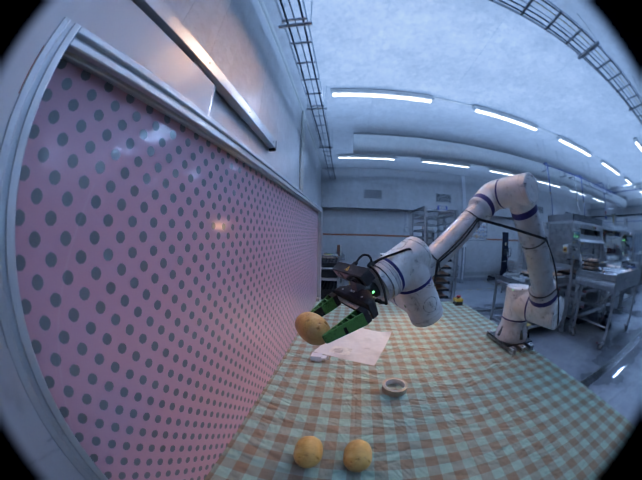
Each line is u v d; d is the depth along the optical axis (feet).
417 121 11.500
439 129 11.976
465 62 5.628
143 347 0.790
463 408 1.666
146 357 0.796
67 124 0.360
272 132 6.852
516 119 7.919
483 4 2.609
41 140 0.269
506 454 0.845
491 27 3.371
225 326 1.592
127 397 0.610
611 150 4.944
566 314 6.523
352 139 15.287
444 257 2.150
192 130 1.103
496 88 6.445
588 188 10.449
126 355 0.677
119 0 0.623
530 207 1.815
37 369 0.202
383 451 1.330
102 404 0.462
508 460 0.770
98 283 0.589
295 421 1.768
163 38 1.538
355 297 1.543
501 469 0.718
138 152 0.755
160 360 0.887
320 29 5.329
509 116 7.966
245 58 4.147
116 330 0.651
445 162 17.371
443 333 3.704
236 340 1.751
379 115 11.442
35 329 0.268
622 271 3.456
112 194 0.650
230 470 1.056
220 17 2.664
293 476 1.090
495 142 11.723
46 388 0.208
